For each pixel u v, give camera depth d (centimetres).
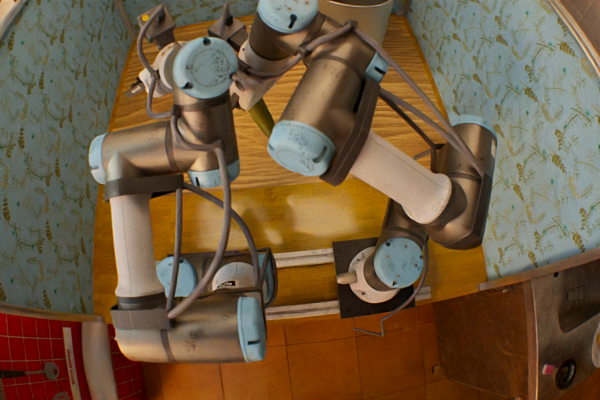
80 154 74.1
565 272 88.9
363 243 76.6
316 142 28.8
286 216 82.3
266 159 87.1
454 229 34.1
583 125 38.5
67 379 76.8
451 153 38.6
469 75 76.2
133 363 131.3
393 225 59.0
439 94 96.3
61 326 83.6
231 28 42.0
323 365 143.9
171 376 139.2
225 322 31.4
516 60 54.5
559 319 79.1
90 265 75.2
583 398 123.2
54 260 58.6
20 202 47.7
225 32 41.8
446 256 79.2
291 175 85.7
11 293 40.7
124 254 32.1
